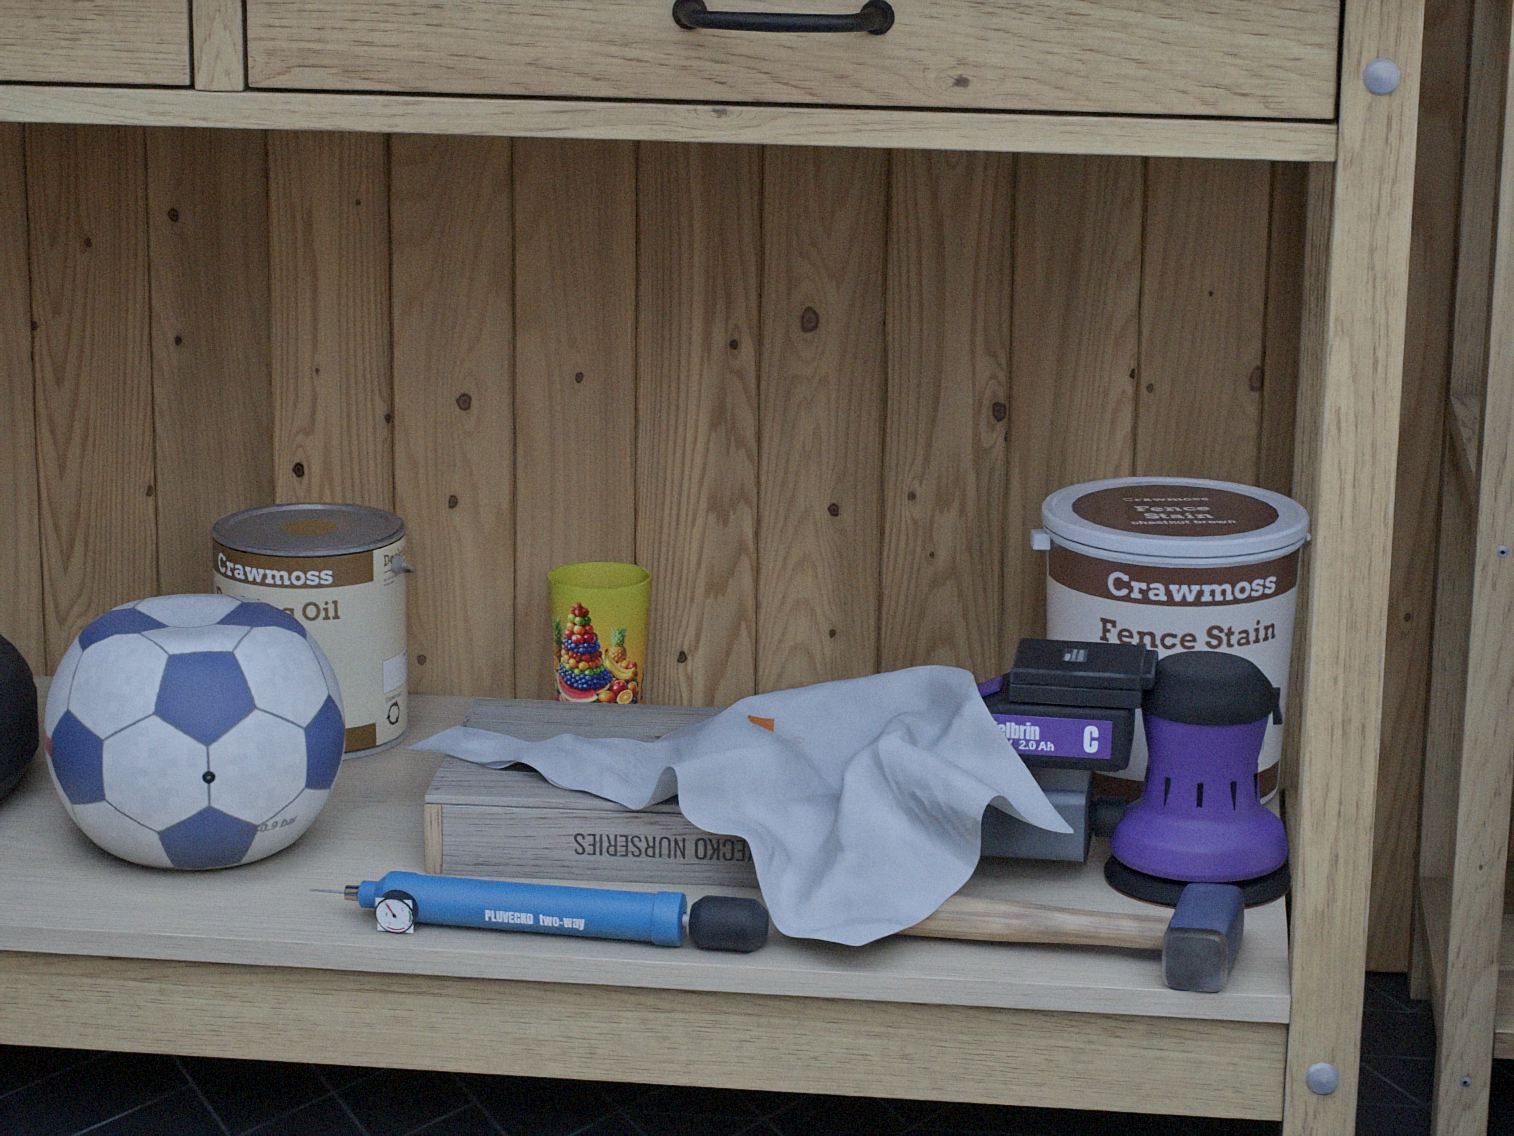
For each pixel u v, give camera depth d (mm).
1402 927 2928
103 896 2494
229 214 2888
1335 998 2342
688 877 2529
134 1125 2630
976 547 2886
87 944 2437
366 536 2785
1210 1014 2355
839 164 2820
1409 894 2920
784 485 2893
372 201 2871
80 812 2523
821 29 2183
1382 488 2251
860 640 2919
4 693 2647
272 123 2284
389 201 2876
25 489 2969
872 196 2823
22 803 2678
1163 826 2507
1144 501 2722
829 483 2888
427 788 2722
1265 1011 2350
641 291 2864
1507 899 2815
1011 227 2817
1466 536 2788
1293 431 2761
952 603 2901
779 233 2839
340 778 2742
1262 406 2844
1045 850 2531
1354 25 2179
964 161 2806
